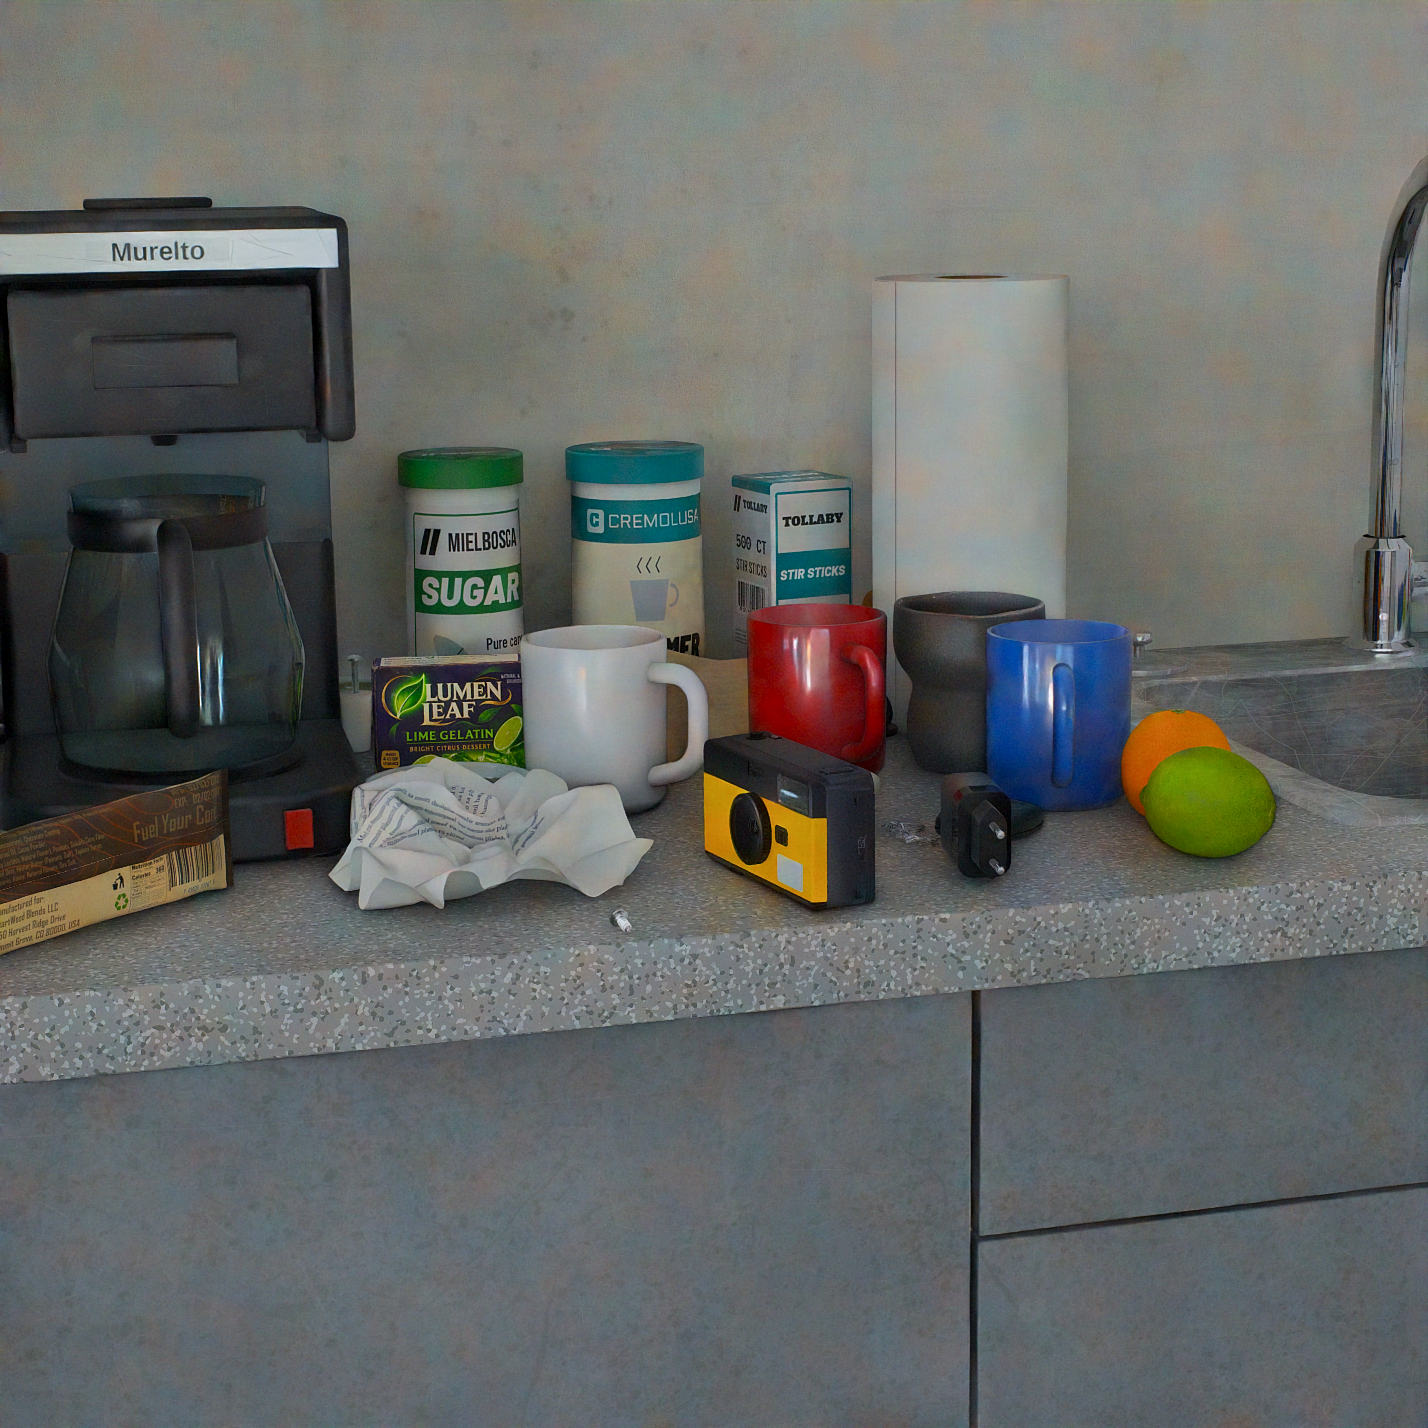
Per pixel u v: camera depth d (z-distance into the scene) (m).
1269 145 1.988
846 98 1.899
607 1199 1.375
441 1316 1.363
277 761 1.503
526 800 1.453
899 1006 1.397
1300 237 2.008
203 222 1.399
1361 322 2.033
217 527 1.450
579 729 1.537
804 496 1.805
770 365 1.921
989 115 1.929
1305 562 2.058
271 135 1.803
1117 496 2.008
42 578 1.582
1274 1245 1.481
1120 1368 1.471
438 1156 1.347
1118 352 1.987
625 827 1.447
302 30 1.796
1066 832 1.504
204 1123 1.313
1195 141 1.972
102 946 1.314
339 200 1.822
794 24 1.880
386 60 1.813
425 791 1.424
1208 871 1.421
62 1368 1.317
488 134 1.840
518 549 1.765
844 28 1.890
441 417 1.867
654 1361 1.398
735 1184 1.391
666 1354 1.399
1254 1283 1.483
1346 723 1.951
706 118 1.876
